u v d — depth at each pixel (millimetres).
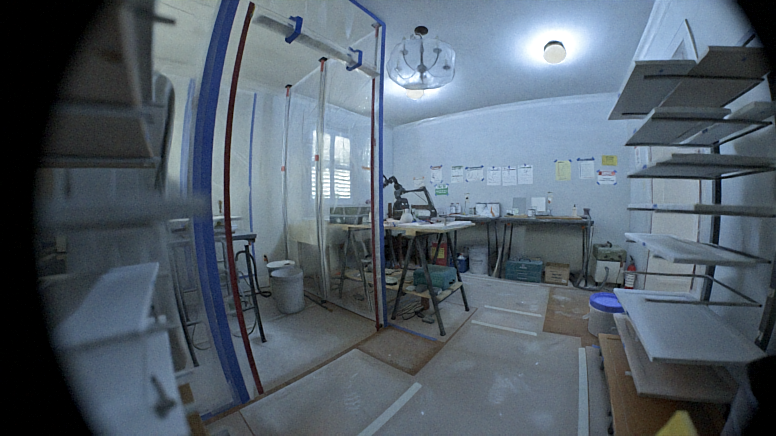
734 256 394
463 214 3597
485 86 2694
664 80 545
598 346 1252
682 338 527
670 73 495
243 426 695
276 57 1827
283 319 1771
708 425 370
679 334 554
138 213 112
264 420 759
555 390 961
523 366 1202
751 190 500
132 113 186
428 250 4234
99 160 299
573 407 821
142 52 231
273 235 2636
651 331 636
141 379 238
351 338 1575
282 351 1324
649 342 568
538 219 2576
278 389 979
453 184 3865
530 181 3171
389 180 2447
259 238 2481
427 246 4062
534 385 1028
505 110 3259
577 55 1769
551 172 2993
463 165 3735
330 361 1287
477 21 1533
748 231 522
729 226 656
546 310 1913
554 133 2909
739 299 537
